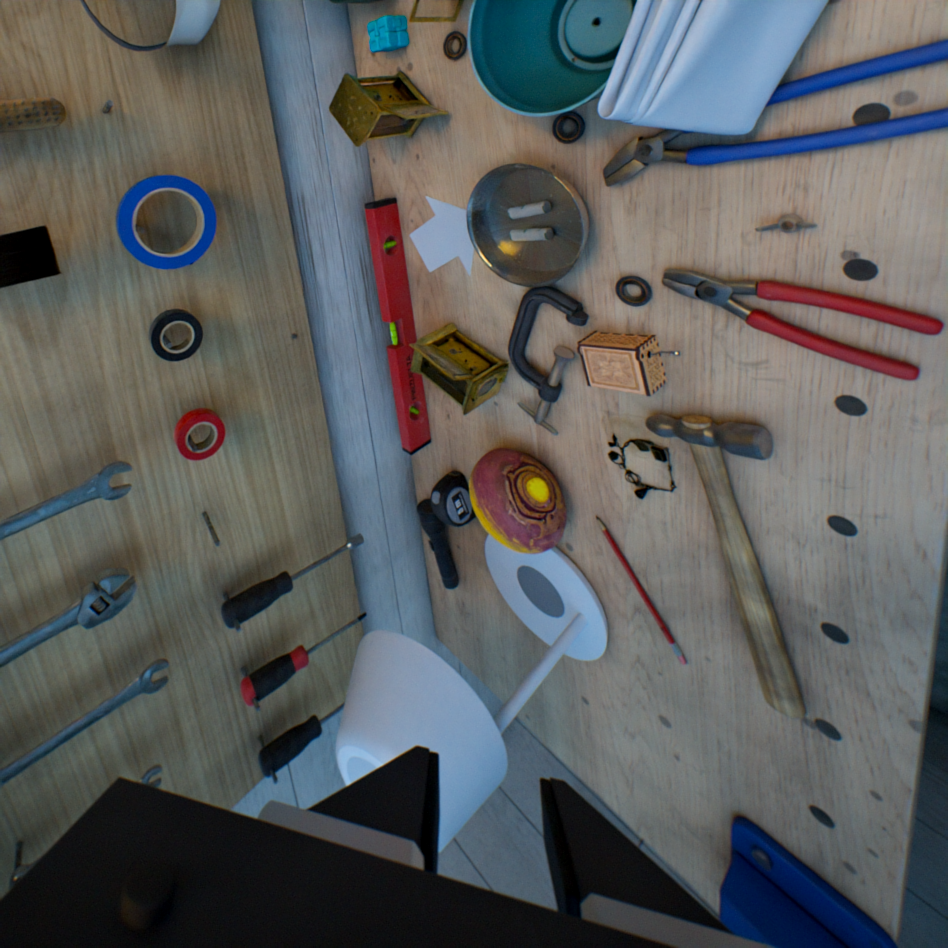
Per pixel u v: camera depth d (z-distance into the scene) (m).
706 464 0.493
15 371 0.547
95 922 0.054
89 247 0.578
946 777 0.998
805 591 0.471
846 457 0.421
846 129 0.365
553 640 0.736
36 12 0.529
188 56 0.624
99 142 0.575
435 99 0.681
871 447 0.407
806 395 0.433
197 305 0.659
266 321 0.721
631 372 0.515
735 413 0.481
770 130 0.408
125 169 0.593
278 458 0.753
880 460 0.404
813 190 0.396
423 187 0.741
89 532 0.606
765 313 0.434
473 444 0.794
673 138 0.457
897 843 0.462
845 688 0.464
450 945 0.054
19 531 0.524
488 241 0.642
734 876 0.562
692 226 0.470
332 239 0.803
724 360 0.477
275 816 0.080
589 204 0.545
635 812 0.712
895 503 0.403
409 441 0.848
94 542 0.610
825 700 0.480
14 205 0.533
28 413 0.557
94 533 0.609
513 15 0.508
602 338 0.552
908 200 0.357
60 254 0.562
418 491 0.952
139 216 0.607
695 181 0.459
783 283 0.421
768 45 0.359
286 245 0.729
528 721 0.857
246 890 0.059
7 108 0.487
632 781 0.702
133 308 0.613
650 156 0.472
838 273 0.396
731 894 0.550
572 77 0.504
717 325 0.474
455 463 0.842
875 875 0.483
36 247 0.497
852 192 0.379
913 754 0.435
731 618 0.533
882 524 0.413
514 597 0.781
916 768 0.438
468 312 0.731
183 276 0.645
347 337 0.837
